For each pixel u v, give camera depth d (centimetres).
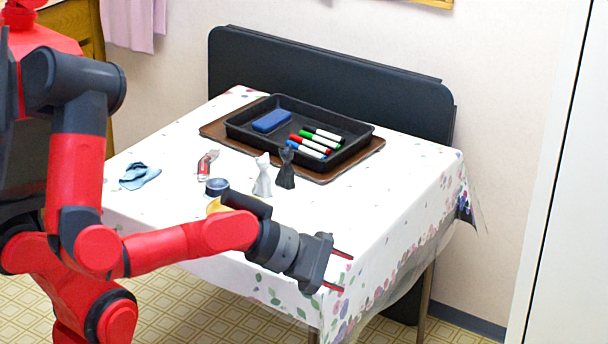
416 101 249.6
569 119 216.2
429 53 250.1
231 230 151.5
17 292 293.8
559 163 219.1
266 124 236.9
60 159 140.9
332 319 188.8
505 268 267.3
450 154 234.1
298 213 206.3
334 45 266.3
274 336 278.7
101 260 139.5
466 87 248.4
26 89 140.8
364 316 204.6
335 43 265.8
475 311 280.5
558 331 225.5
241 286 192.6
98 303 191.5
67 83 139.2
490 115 248.0
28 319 282.0
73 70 140.0
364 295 200.9
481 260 270.8
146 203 207.9
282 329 281.8
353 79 258.1
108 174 219.1
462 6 238.6
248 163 226.2
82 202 140.7
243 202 157.4
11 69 146.1
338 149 230.7
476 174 258.7
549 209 213.2
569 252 214.0
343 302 191.6
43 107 143.4
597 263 211.2
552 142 203.9
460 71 247.2
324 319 185.1
